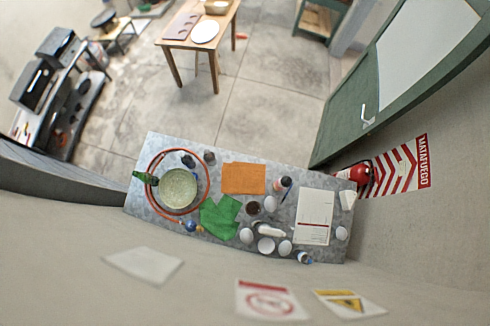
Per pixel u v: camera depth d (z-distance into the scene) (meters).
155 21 2.543
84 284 0.185
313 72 2.305
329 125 1.749
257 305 0.310
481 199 0.269
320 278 0.572
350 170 1.126
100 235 0.425
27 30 0.816
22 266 0.111
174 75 1.925
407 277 0.526
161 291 0.279
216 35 1.445
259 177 0.961
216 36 1.441
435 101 0.584
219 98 2.126
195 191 0.885
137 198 0.908
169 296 0.271
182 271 0.414
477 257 0.204
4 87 0.810
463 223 0.333
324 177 0.978
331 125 1.688
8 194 0.251
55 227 0.304
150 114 2.045
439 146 0.552
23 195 0.327
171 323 0.192
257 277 0.507
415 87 0.567
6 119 0.960
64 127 1.788
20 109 1.145
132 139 1.955
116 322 0.144
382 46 0.965
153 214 0.891
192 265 0.481
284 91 2.189
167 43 1.410
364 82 1.186
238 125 2.041
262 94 2.162
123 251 0.385
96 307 0.151
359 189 1.203
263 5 2.726
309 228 0.902
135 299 0.219
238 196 0.936
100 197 0.792
